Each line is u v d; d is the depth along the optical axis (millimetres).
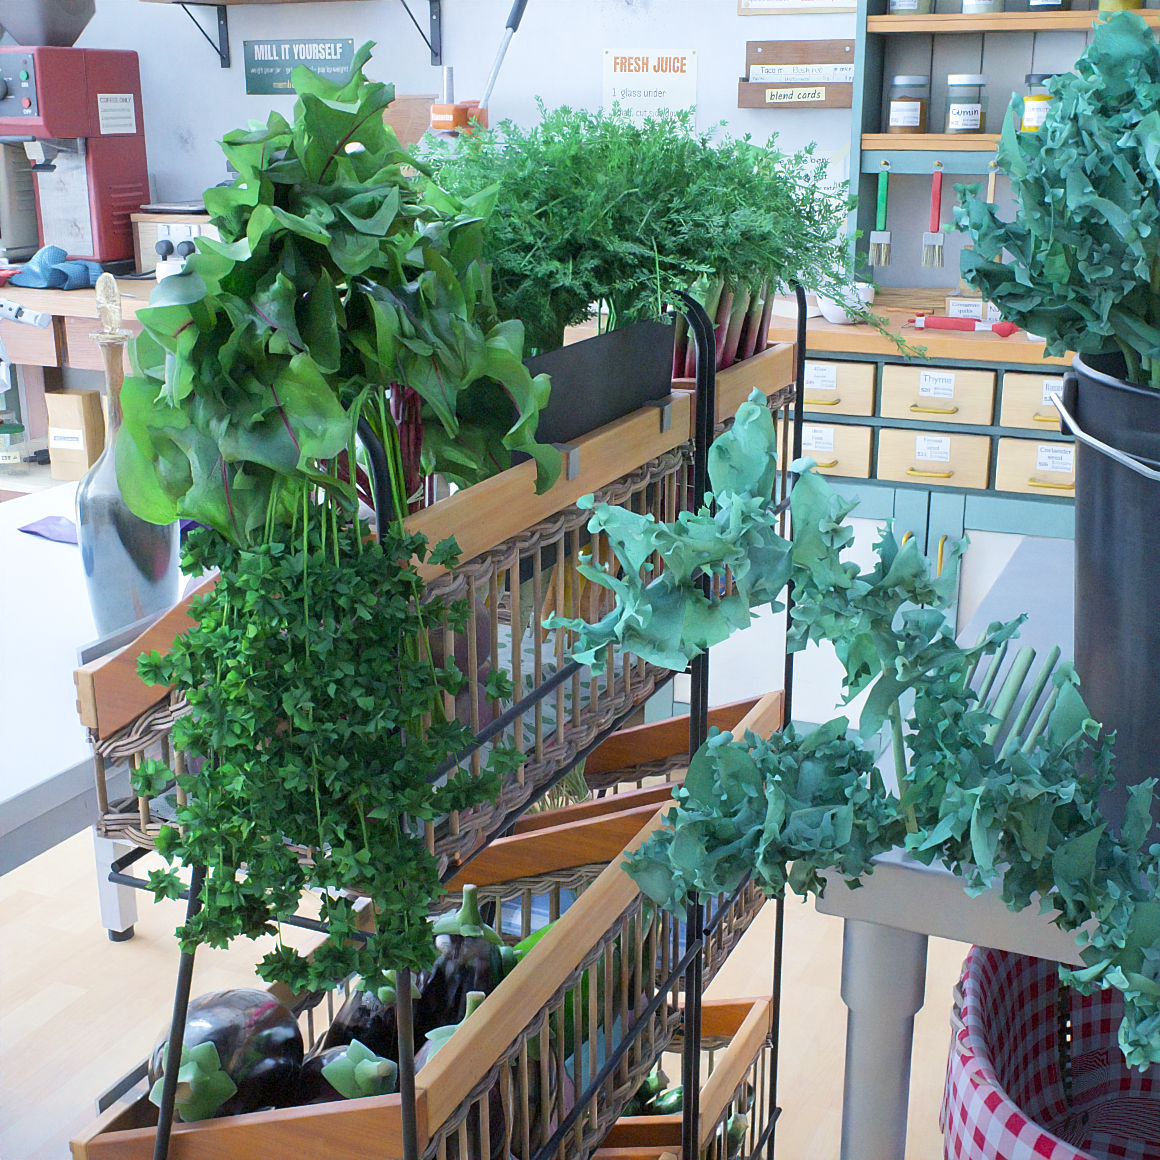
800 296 1579
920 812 779
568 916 1224
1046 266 762
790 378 1576
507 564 1039
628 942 1379
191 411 823
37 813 1324
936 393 2719
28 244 3693
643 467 1249
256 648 803
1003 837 799
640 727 1769
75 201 3578
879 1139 909
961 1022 1053
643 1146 1619
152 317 794
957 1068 1026
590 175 1088
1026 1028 1197
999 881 825
